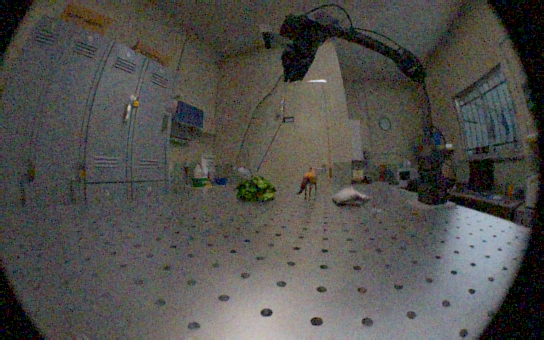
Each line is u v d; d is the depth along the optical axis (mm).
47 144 259
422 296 67
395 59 365
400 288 101
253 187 701
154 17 1011
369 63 2061
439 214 251
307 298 128
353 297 114
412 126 2236
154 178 910
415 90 2054
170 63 1400
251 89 1979
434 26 658
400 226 266
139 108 781
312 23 292
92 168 514
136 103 740
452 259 85
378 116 2545
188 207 535
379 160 2538
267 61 1958
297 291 142
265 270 191
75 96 376
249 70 2057
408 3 610
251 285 157
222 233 324
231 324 94
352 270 165
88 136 486
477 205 568
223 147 2156
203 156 1841
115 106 623
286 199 725
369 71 2296
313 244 264
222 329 86
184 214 445
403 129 2327
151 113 873
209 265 196
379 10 938
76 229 172
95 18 313
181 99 1633
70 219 198
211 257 220
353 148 1581
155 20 1039
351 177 1547
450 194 853
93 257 125
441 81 1182
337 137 1617
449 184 1112
